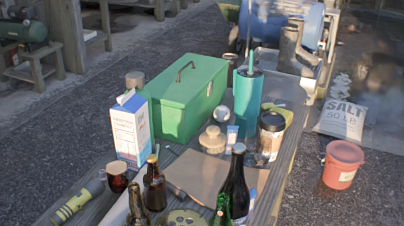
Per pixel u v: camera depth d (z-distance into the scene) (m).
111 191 1.022
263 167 1.120
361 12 5.962
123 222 0.878
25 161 2.386
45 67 3.487
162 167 1.119
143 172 1.015
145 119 1.046
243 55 4.038
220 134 1.207
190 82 1.258
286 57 2.589
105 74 3.598
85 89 3.318
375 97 3.225
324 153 2.495
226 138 1.201
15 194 2.100
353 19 5.526
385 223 1.904
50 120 2.849
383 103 3.126
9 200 2.051
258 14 3.043
